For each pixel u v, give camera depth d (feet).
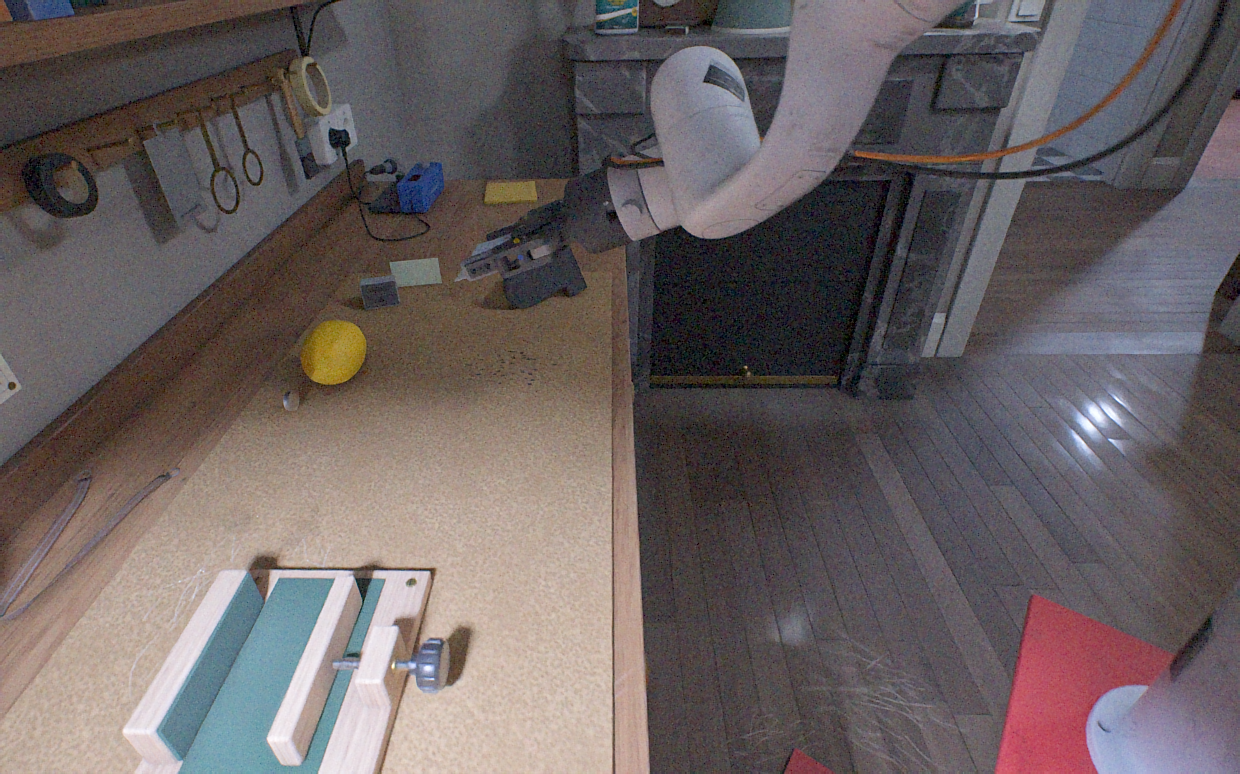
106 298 2.455
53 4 1.509
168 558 1.886
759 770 3.741
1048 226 10.477
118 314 2.515
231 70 3.188
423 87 5.905
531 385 2.582
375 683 1.402
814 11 1.182
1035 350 7.406
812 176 1.392
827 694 4.107
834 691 4.122
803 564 4.958
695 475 5.802
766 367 6.766
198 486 2.136
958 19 4.877
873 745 3.843
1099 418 6.357
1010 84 4.938
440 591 1.770
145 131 2.591
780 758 3.793
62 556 1.917
